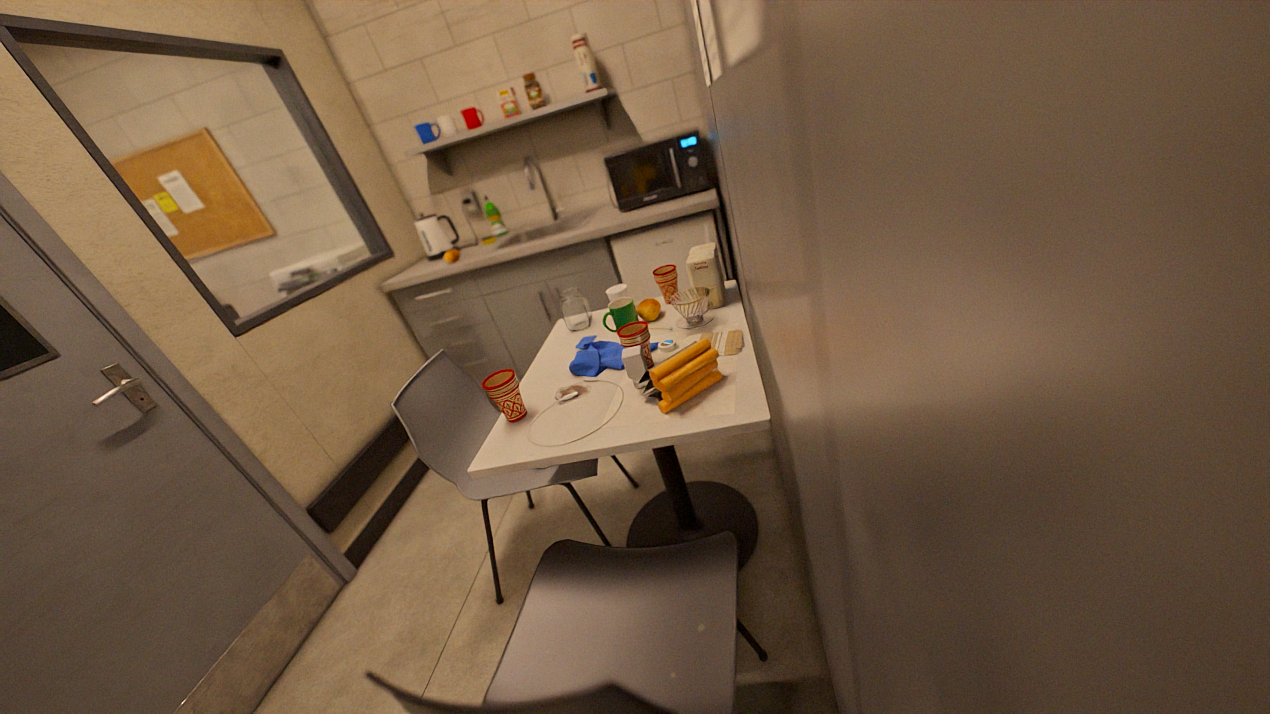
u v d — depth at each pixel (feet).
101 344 4.183
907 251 0.486
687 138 6.864
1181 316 0.203
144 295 4.555
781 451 4.465
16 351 3.674
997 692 0.483
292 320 6.028
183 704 4.242
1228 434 0.193
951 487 0.495
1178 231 0.196
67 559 3.730
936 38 0.351
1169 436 0.220
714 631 2.745
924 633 0.716
